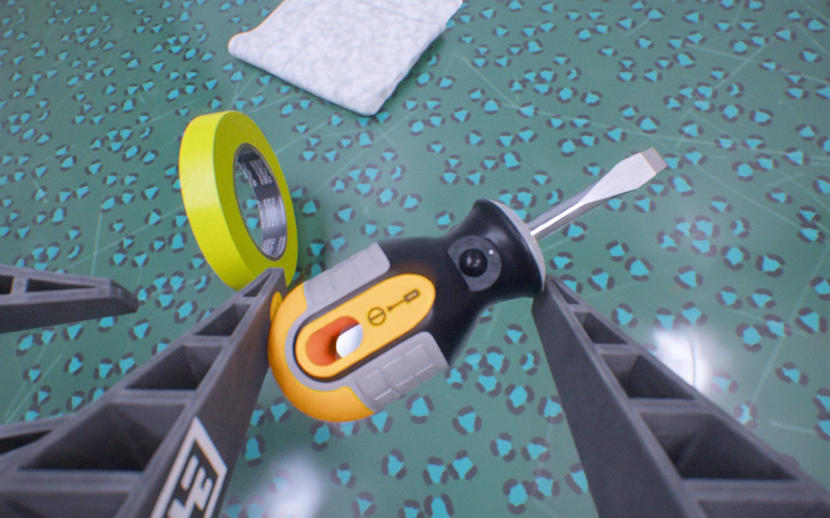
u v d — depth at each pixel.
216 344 0.074
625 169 0.103
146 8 0.482
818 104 0.328
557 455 0.255
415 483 0.258
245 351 0.078
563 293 0.097
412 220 0.331
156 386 0.070
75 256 0.356
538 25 0.397
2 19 0.508
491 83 0.376
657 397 0.073
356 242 0.329
